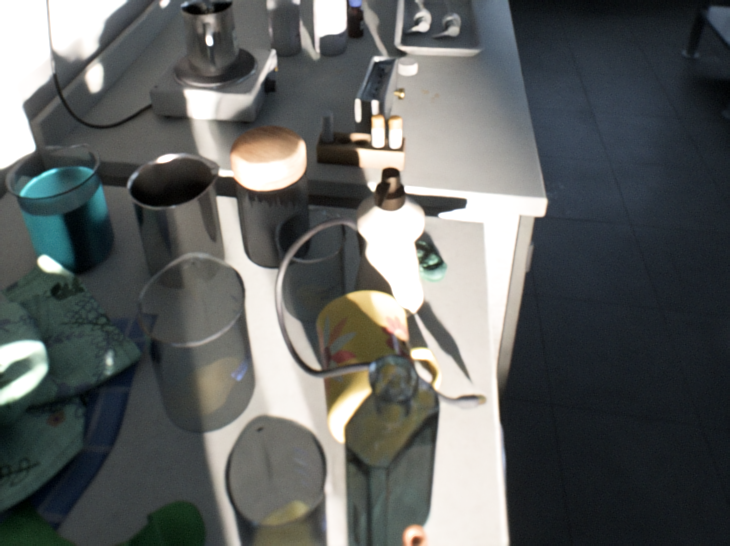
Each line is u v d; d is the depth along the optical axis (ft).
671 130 8.026
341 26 3.805
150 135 3.211
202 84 3.217
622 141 7.865
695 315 5.602
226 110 3.210
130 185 2.239
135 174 2.288
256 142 2.263
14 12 2.952
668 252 6.253
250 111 3.187
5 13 2.891
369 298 1.915
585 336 5.459
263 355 2.076
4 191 2.951
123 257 2.482
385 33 4.129
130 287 2.349
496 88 3.478
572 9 11.331
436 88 3.502
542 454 4.612
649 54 9.777
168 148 3.107
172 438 1.847
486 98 3.393
